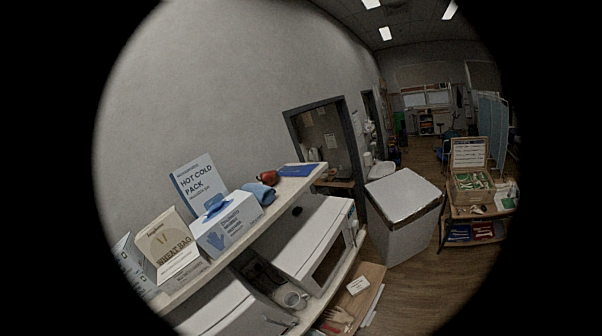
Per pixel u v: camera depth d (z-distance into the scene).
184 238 0.320
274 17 0.802
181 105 0.441
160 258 0.227
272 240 0.596
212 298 0.254
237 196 0.445
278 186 0.633
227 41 0.563
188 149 0.479
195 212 0.399
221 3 0.449
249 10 0.622
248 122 0.710
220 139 0.595
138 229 0.257
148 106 0.319
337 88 1.508
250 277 0.604
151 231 0.231
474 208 0.779
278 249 0.537
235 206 0.384
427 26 1.772
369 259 1.653
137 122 0.286
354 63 2.143
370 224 1.804
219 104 0.583
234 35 0.587
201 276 0.242
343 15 1.720
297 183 0.603
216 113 0.575
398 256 1.280
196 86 0.484
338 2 1.301
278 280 0.620
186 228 0.334
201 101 0.512
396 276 1.233
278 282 0.607
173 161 0.426
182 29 0.340
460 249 0.962
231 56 0.600
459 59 2.344
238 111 0.664
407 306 0.786
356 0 1.239
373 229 1.697
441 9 0.818
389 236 1.154
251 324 0.225
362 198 2.117
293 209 0.750
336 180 2.513
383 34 2.673
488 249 0.567
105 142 0.156
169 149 0.412
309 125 2.803
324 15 1.491
